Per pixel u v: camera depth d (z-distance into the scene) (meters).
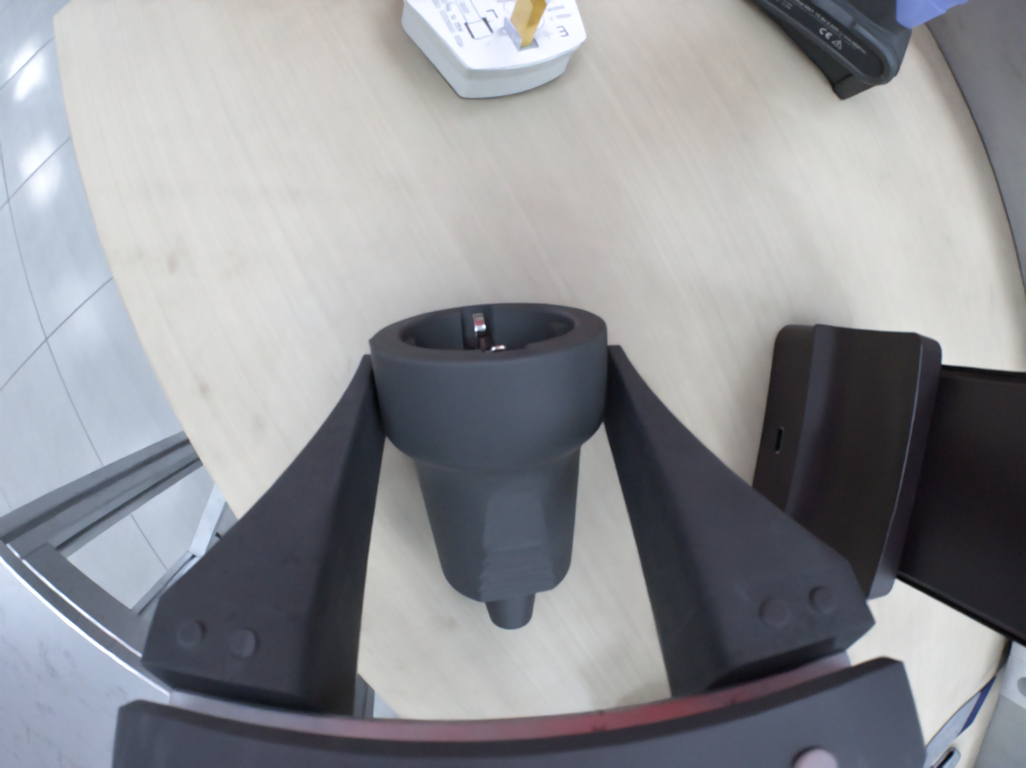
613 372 0.111
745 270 0.156
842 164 0.162
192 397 0.128
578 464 0.116
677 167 0.148
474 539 0.109
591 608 0.157
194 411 0.128
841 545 0.123
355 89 0.128
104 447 0.901
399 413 0.097
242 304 0.129
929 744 0.246
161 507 0.942
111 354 0.889
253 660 0.051
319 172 0.129
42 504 0.252
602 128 0.143
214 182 0.123
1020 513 0.067
